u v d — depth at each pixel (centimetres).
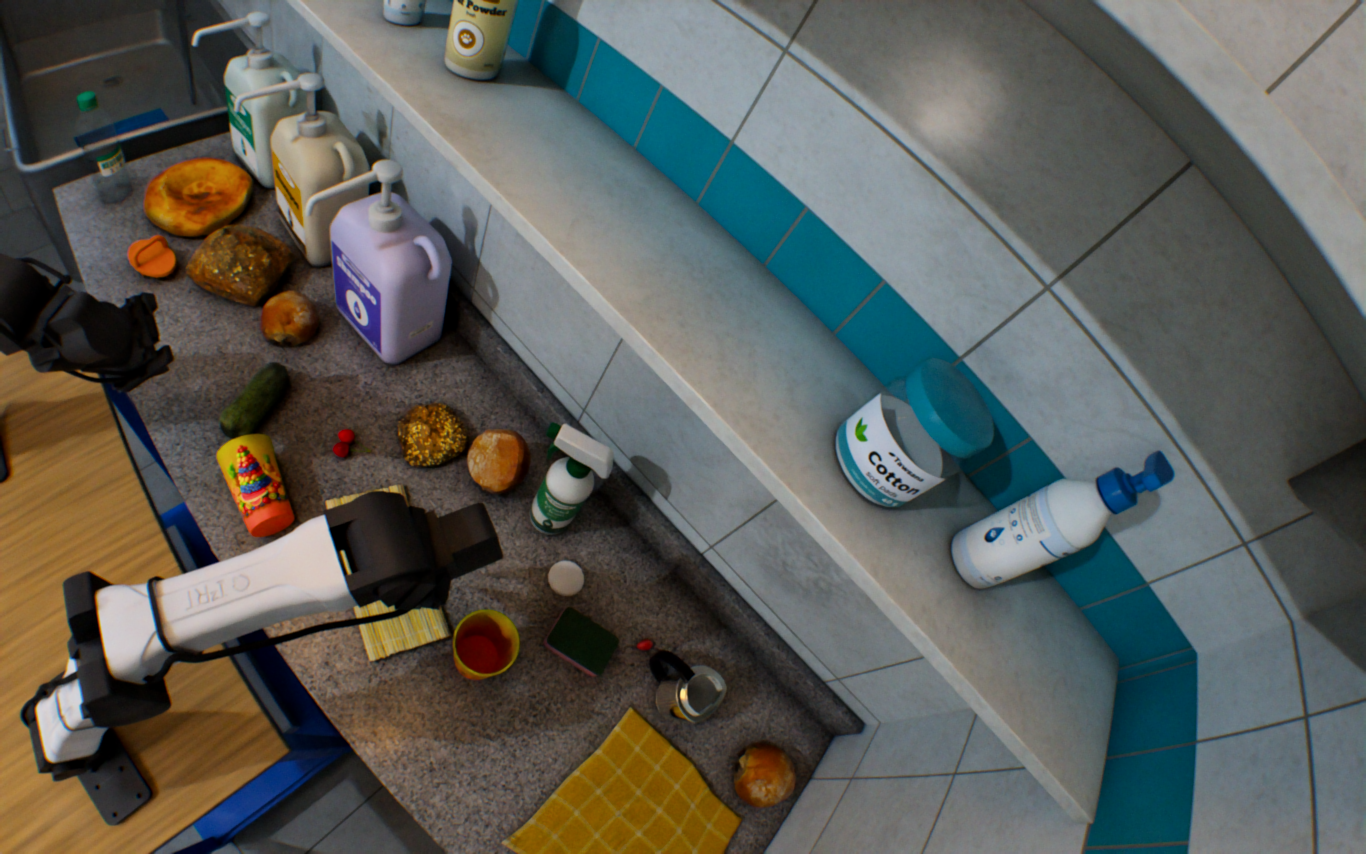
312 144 75.5
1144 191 30.4
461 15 45.9
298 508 70.7
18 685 43.1
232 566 32.5
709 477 76.7
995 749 55.9
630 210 50.1
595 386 82.9
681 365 42.1
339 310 87.6
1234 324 29.9
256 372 77.2
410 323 82.4
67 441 59.2
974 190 38.4
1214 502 35.8
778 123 45.7
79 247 71.2
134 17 130.0
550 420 91.5
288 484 71.7
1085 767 38.4
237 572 32.3
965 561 42.4
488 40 48.4
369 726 61.2
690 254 50.2
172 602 29.5
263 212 92.0
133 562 57.5
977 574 41.7
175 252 79.8
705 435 72.9
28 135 97.5
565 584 81.2
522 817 62.9
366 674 64.2
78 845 38.6
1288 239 14.9
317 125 74.5
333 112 93.8
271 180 93.3
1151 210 30.7
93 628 28.5
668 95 50.8
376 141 88.6
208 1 105.8
